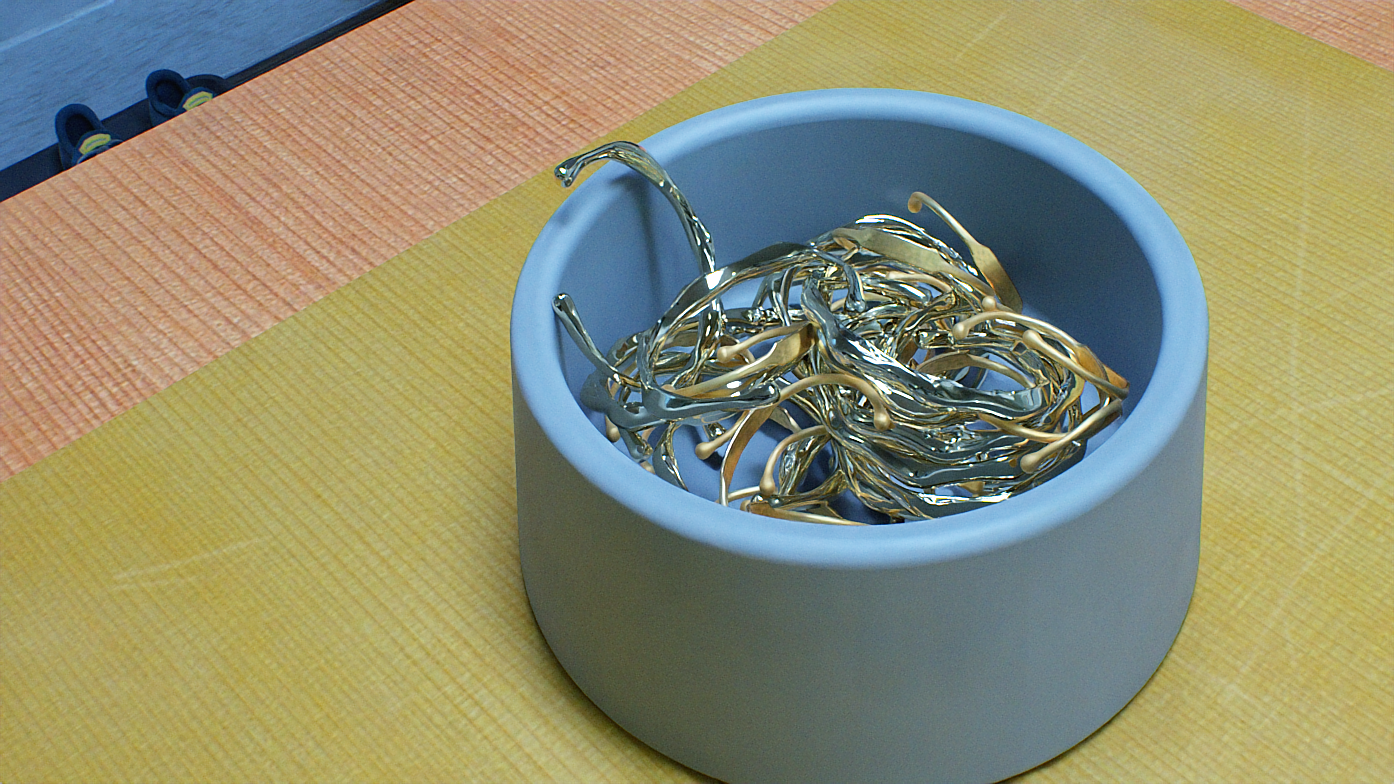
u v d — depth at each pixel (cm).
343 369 53.3
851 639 37.7
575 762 42.0
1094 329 47.8
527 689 43.8
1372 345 51.7
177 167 62.1
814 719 39.1
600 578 40.2
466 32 68.0
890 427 41.2
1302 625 44.0
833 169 50.3
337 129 63.4
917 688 38.5
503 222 58.4
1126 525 38.8
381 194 60.2
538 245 44.9
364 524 48.3
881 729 39.1
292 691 44.1
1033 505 37.2
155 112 189.8
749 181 49.9
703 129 48.6
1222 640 43.8
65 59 194.7
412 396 52.2
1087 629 39.5
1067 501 37.3
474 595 46.2
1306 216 56.5
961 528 36.8
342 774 42.1
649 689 40.8
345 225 59.0
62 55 194.2
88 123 188.4
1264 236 55.8
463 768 42.1
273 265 57.5
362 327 54.7
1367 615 44.2
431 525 48.2
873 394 41.5
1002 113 48.3
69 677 44.8
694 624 38.8
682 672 39.8
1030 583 37.7
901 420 41.7
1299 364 51.2
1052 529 37.2
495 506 48.6
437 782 41.8
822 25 66.8
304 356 53.8
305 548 47.8
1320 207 56.8
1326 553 45.8
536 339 42.1
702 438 47.4
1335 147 59.2
